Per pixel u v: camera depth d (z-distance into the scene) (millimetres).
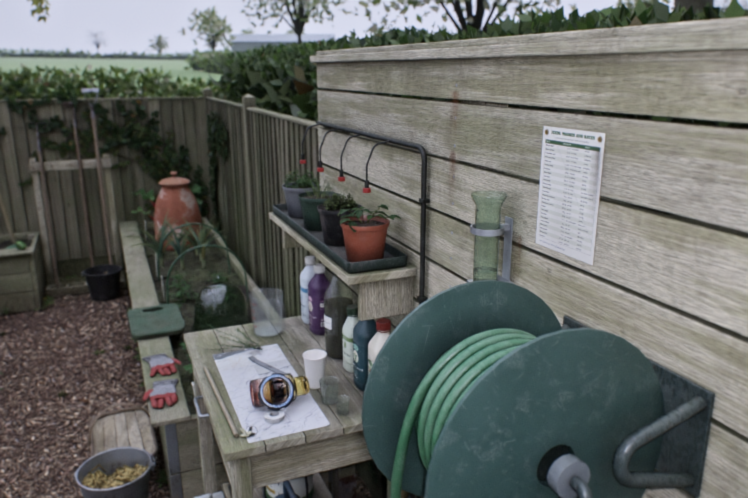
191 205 4987
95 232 5642
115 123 5456
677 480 868
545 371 774
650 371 848
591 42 955
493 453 775
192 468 2544
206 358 2070
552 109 1876
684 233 860
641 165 915
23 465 2977
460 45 1329
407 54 1517
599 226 1008
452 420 740
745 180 770
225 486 1708
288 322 2359
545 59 1084
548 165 1105
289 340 2203
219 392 1853
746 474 813
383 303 1647
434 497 757
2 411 3442
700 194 830
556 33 1052
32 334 4422
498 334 919
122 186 5638
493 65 1227
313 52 4042
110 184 5334
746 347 793
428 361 952
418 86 1522
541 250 1151
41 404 3504
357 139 1924
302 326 2322
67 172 5432
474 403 743
